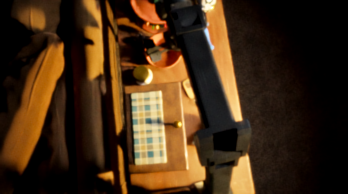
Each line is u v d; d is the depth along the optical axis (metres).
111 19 1.580
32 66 0.749
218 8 0.907
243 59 1.656
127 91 0.750
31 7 0.874
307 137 1.550
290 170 1.518
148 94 0.740
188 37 0.478
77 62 0.837
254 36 1.681
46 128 0.855
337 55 1.638
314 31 1.668
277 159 1.534
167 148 0.715
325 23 1.681
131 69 0.881
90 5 0.859
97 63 0.840
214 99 0.431
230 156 0.461
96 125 0.784
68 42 1.038
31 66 0.750
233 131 0.456
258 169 1.530
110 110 1.228
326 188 1.493
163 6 0.641
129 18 0.916
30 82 0.751
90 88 0.803
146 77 0.824
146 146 0.714
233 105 0.843
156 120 0.725
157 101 0.735
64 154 0.830
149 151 0.711
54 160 0.818
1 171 0.743
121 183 1.315
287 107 1.589
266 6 1.717
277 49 1.660
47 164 0.824
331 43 1.648
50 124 0.851
